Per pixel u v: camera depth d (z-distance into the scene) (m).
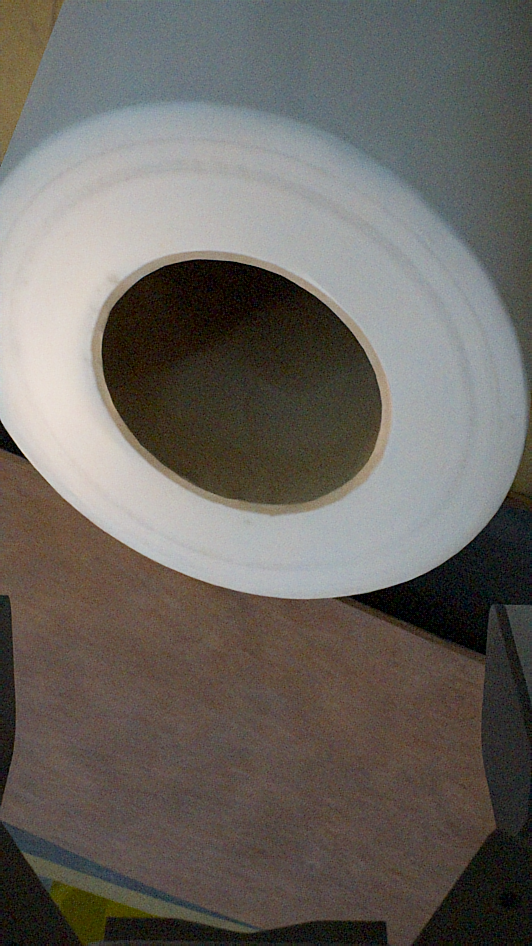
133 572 0.627
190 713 0.693
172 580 0.625
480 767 0.673
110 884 0.854
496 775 0.213
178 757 0.722
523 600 0.590
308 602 0.616
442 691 0.639
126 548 0.617
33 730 0.734
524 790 0.191
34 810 0.790
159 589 0.632
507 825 0.203
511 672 0.202
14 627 0.675
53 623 0.666
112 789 0.757
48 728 0.729
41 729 0.731
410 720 0.659
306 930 0.160
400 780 0.694
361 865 0.757
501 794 0.208
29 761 0.755
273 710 0.677
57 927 0.148
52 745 0.740
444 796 0.696
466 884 0.155
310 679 0.654
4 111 0.488
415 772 0.687
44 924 0.149
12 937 0.147
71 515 0.610
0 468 0.597
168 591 0.631
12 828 0.815
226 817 0.752
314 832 0.744
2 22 0.464
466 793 0.690
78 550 0.625
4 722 0.216
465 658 0.614
